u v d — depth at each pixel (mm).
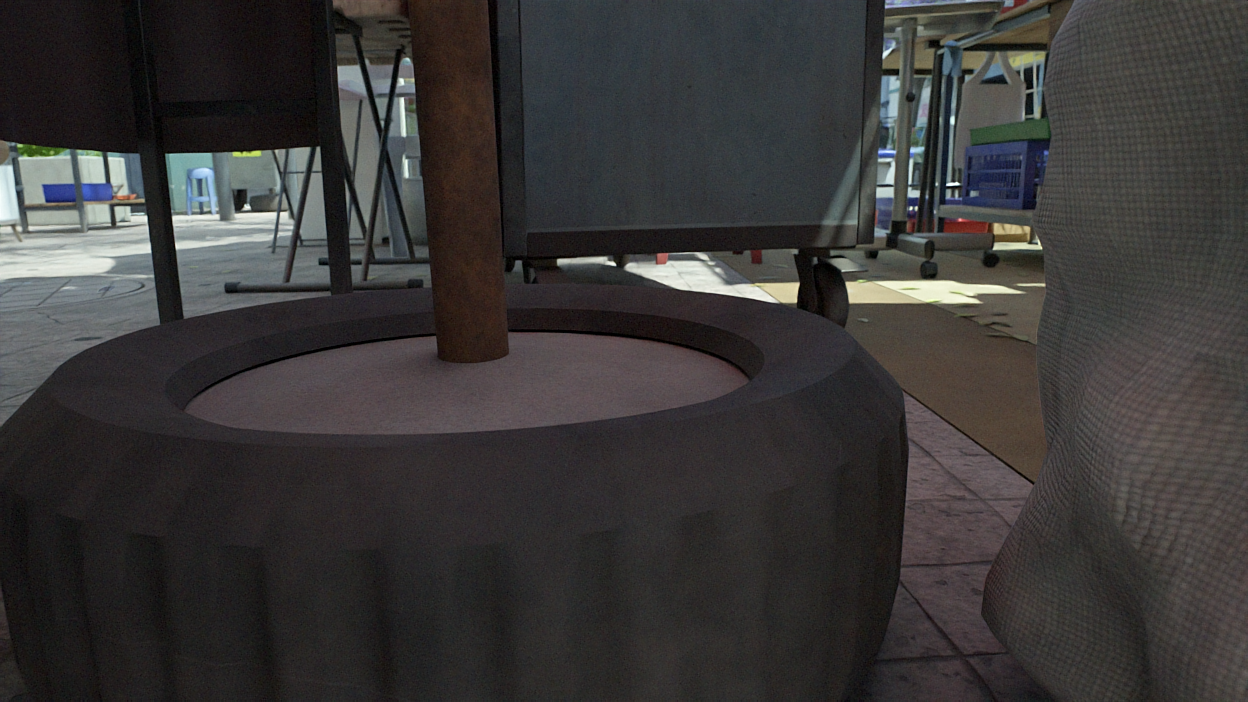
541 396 421
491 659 264
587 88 1050
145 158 863
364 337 614
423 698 257
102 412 318
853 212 1184
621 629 270
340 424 390
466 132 429
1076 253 316
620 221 1096
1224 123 248
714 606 286
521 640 258
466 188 436
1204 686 233
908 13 2037
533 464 271
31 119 756
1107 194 289
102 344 457
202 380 477
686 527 273
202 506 264
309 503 260
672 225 1116
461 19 415
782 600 309
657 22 1056
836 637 340
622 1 1039
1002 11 2353
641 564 267
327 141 858
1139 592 281
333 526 255
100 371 397
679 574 272
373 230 2018
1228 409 244
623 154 1079
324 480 264
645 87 1069
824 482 310
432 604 252
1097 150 287
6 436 345
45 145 778
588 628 270
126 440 291
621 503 269
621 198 1090
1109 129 281
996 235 3155
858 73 1144
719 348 549
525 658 259
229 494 265
